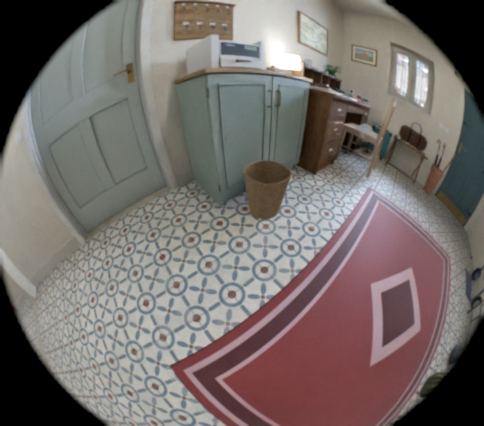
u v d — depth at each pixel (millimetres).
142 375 327
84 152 608
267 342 511
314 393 308
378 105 1506
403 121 1300
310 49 1044
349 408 180
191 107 724
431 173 1142
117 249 806
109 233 894
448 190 1013
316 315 578
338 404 224
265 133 911
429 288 503
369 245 819
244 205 1082
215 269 760
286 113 910
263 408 278
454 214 974
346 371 354
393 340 384
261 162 945
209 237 898
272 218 998
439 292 440
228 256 814
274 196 839
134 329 493
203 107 634
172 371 386
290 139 1099
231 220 989
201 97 601
